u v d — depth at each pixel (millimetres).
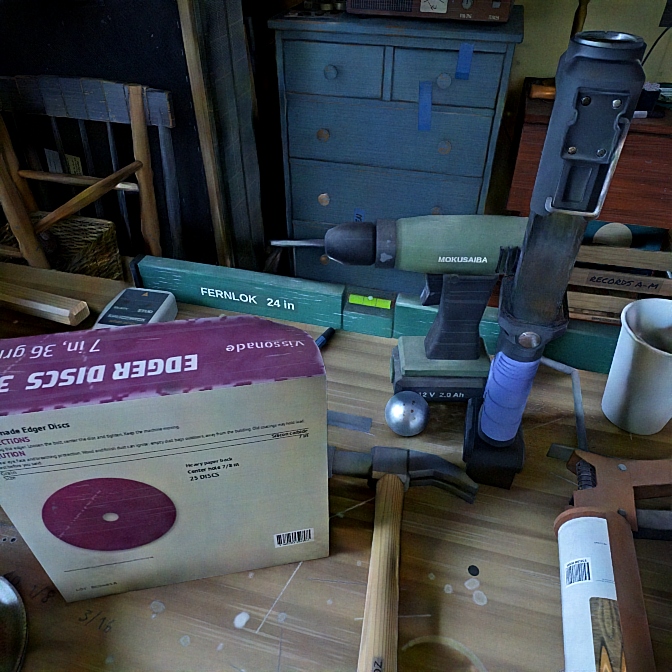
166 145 1193
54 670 366
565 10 1689
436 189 1639
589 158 290
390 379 585
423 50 1415
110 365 308
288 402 310
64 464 306
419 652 376
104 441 301
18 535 442
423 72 1447
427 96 1482
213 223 1541
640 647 330
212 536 379
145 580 400
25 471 305
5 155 1213
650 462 458
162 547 376
